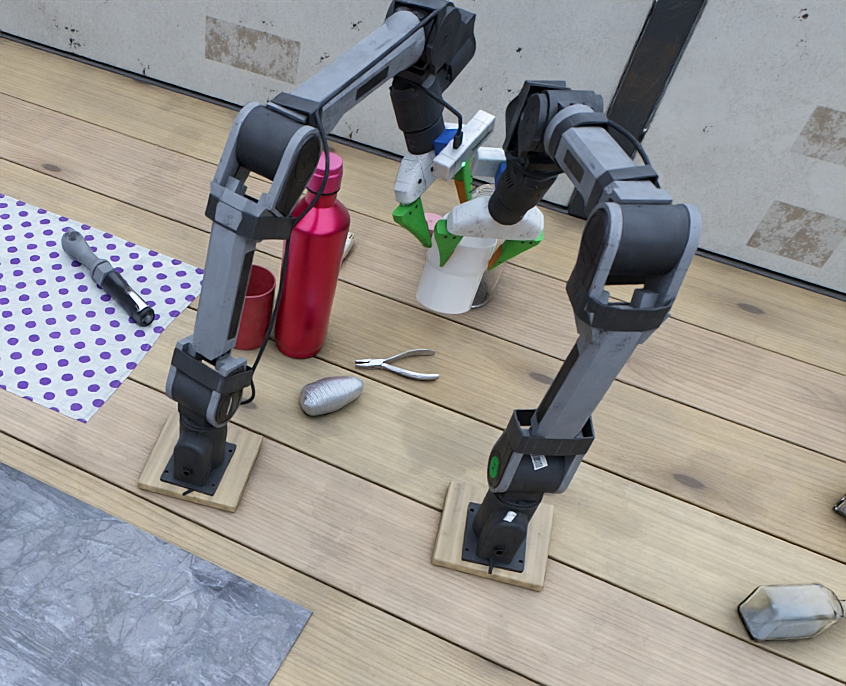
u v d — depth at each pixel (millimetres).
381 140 1579
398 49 914
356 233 1466
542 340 1322
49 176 1555
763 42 1194
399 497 1156
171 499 1154
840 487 1165
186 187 1537
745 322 1346
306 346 1273
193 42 1626
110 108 1680
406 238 1458
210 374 1015
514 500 1020
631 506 1148
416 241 1454
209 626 1044
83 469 1187
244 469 1164
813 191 1293
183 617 1051
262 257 1431
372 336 1327
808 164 1272
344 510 1144
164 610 1056
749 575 1088
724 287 1391
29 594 1069
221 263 923
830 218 1308
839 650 1030
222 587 1074
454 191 1533
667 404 1249
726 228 1392
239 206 876
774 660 1023
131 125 1648
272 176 874
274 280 1247
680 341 1321
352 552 1107
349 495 1158
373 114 1551
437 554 1088
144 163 1577
